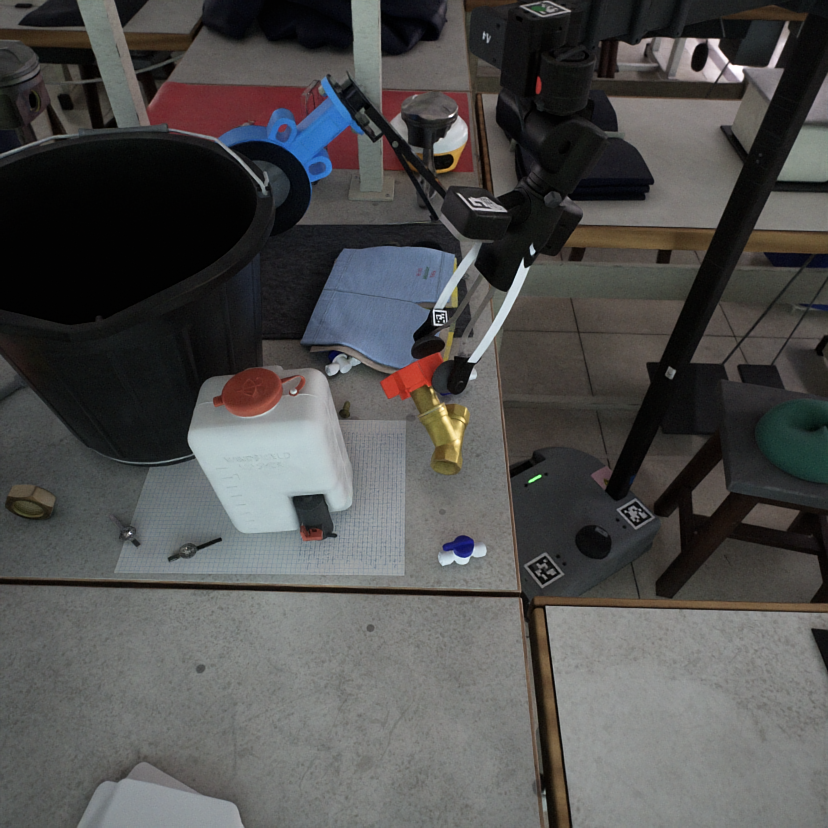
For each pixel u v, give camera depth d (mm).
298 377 598
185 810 511
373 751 550
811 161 1157
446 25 1739
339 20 1544
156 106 1358
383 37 1563
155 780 526
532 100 549
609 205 1143
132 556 667
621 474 1375
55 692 577
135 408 636
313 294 954
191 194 750
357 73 998
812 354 2000
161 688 581
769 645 618
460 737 558
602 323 2079
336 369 836
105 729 557
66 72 2981
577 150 554
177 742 551
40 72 803
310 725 562
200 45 1610
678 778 540
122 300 826
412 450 767
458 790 531
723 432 1205
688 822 519
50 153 697
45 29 1663
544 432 1768
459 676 593
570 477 1472
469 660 603
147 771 533
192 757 544
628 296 1754
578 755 551
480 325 921
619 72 3461
